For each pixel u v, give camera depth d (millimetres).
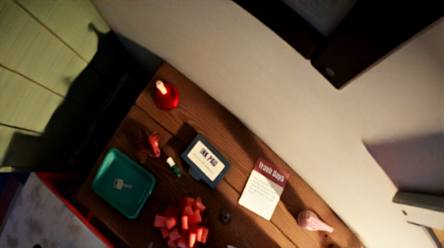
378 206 444
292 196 740
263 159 726
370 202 462
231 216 758
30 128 722
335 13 163
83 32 644
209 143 711
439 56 124
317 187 686
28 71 565
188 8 340
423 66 144
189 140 729
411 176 278
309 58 230
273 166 727
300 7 186
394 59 164
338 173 485
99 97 974
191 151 717
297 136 498
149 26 518
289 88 357
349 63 188
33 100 655
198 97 708
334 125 346
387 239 537
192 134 726
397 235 467
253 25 278
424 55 135
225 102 666
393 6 108
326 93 294
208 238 771
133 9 475
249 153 727
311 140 460
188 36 440
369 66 172
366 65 174
